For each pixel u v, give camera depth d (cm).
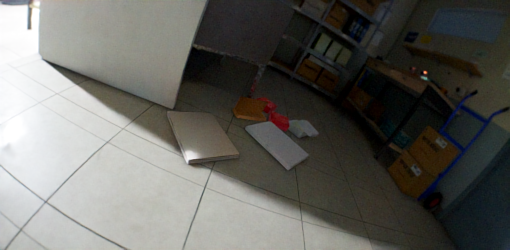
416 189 138.7
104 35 69.5
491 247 79.9
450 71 166.4
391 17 263.4
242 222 61.4
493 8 112.5
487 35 124.4
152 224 46.7
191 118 91.2
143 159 62.2
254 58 125.1
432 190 137.7
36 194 32.7
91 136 56.9
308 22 283.0
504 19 102.9
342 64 281.9
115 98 78.8
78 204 38.7
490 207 93.6
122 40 72.1
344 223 82.2
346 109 311.0
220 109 116.3
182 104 101.7
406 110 221.7
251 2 98.3
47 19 59.1
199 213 56.9
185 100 106.4
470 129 129.4
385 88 273.1
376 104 263.0
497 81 108.7
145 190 53.7
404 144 184.3
